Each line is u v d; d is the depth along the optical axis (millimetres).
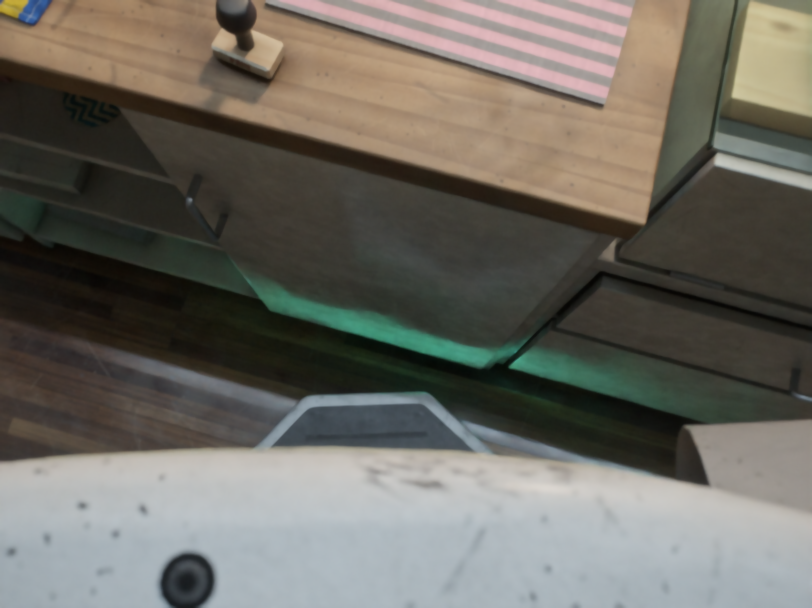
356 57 602
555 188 572
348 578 105
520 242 680
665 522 108
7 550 106
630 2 611
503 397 1477
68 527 107
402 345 1397
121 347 1502
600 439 1456
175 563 105
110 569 105
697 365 1002
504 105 590
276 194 745
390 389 1481
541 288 799
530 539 106
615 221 571
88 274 1542
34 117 907
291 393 1478
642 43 605
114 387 1481
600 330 969
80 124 905
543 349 1175
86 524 107
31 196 1184
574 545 106
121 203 1177
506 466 116
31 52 602
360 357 1497
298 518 107
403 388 1481
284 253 969
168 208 1175
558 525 107
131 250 1461
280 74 597
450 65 600
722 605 104
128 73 597
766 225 602
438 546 106
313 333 1510
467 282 858
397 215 703
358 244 833
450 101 591
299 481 110
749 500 116
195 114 600
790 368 892
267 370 1490
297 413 1213
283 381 1484
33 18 606
